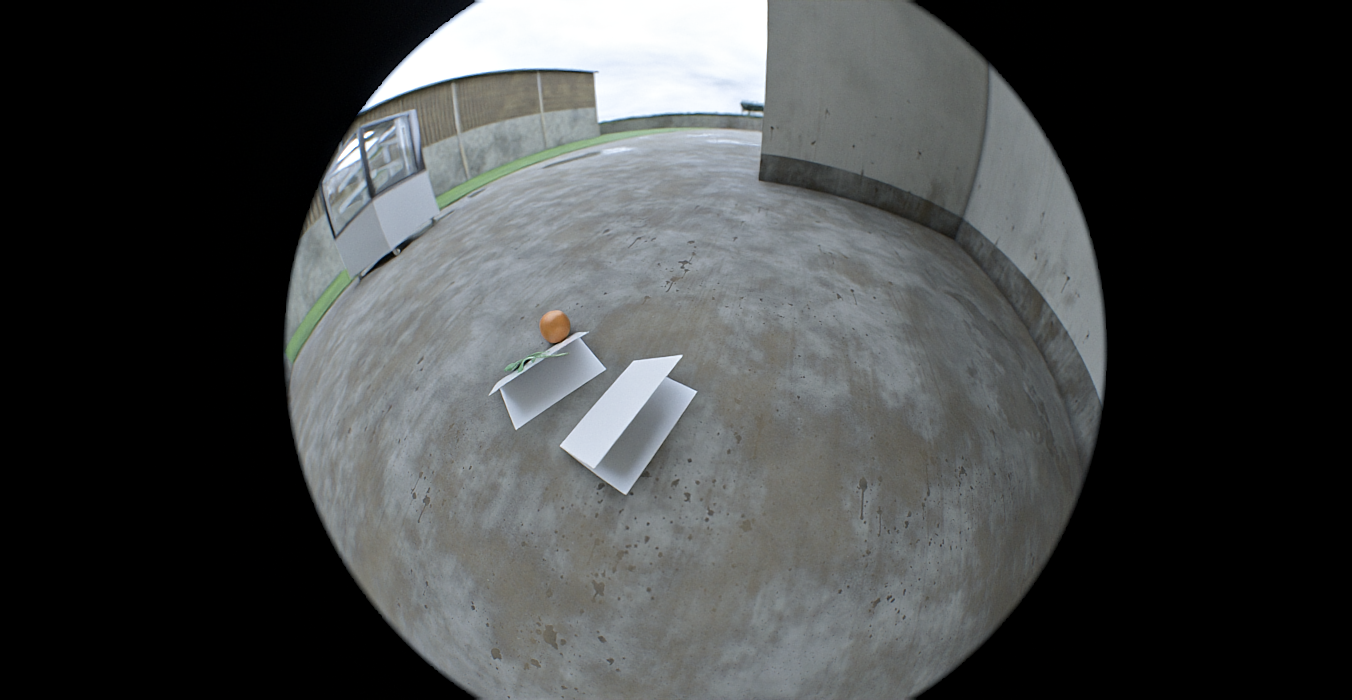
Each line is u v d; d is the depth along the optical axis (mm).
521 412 310
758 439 294
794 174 1104
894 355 378
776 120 926
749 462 275
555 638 130
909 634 102
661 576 193
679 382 349
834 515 226
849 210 938
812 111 835
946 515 194
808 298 476
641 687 102
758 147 2814
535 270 565
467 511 207
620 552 207
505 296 497
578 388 340
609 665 118
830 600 162
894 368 360
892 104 641
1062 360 260
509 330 421
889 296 497
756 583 186
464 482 232
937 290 540
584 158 2377
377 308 546
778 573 191
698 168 1388
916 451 263
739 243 627
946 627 84
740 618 161
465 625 102
